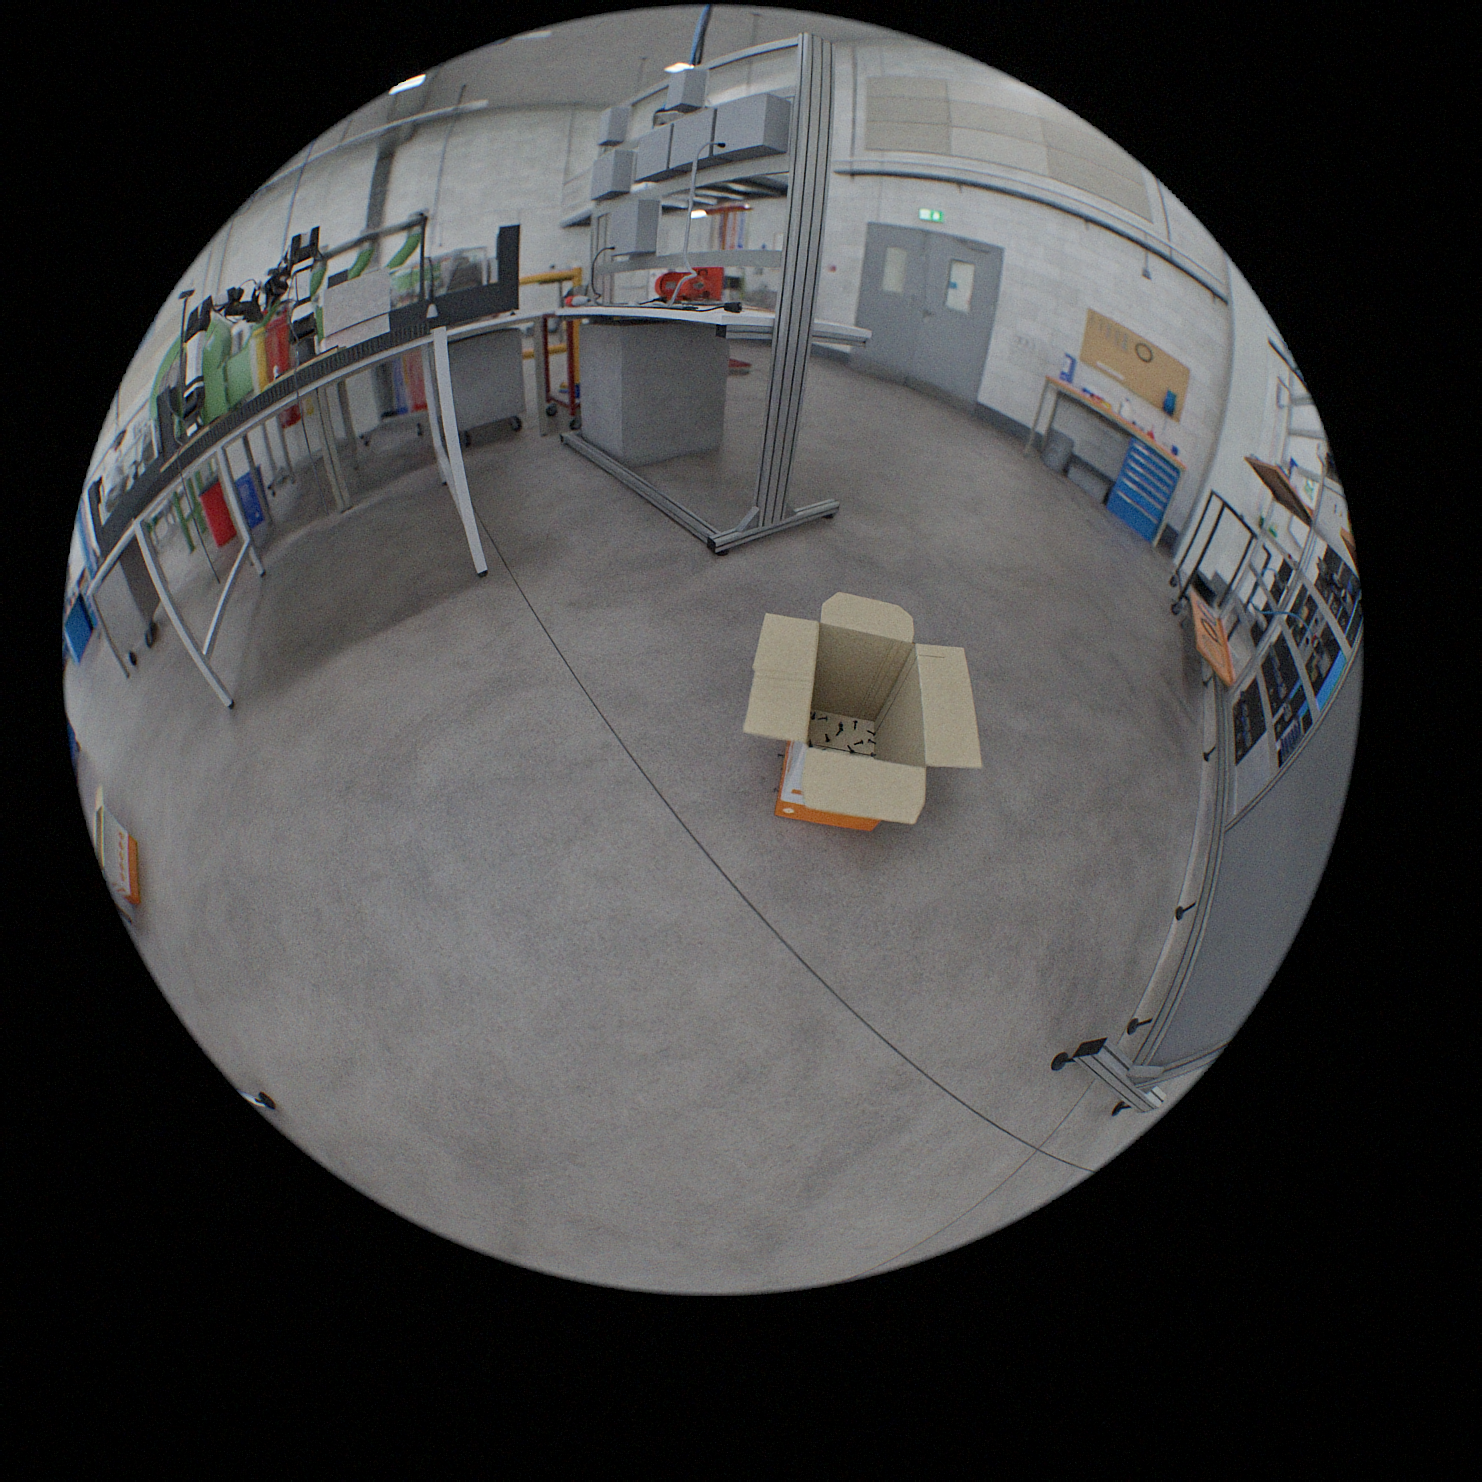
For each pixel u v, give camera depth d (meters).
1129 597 1.604
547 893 0.693
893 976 0.604
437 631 1.125
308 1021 0.325
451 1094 0.350
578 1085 0.435
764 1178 0.299
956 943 0.637
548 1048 0.480
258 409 0.483
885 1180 0.252
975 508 1.953
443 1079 0.371
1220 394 1.157
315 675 0.963
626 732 0.956
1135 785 0.855
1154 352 1.639
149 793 0.419
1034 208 1.595
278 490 2.055
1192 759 0.895
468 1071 0.403
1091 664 1.211
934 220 2.598
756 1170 0.316
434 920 0.609
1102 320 1.945
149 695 0.677
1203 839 0.657
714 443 2.062
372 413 2.559
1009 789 0.881
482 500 1.665
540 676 1.044
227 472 0.880
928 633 1.244
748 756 0.935
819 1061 0.493
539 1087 0.416
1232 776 0.608
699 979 0.609
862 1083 0.449
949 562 1.540
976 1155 0.238
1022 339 2.842
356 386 2.291
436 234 4.260
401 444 2.322
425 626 1.135
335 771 0.777
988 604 1.380
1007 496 2.183
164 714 0.668
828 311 4.512
